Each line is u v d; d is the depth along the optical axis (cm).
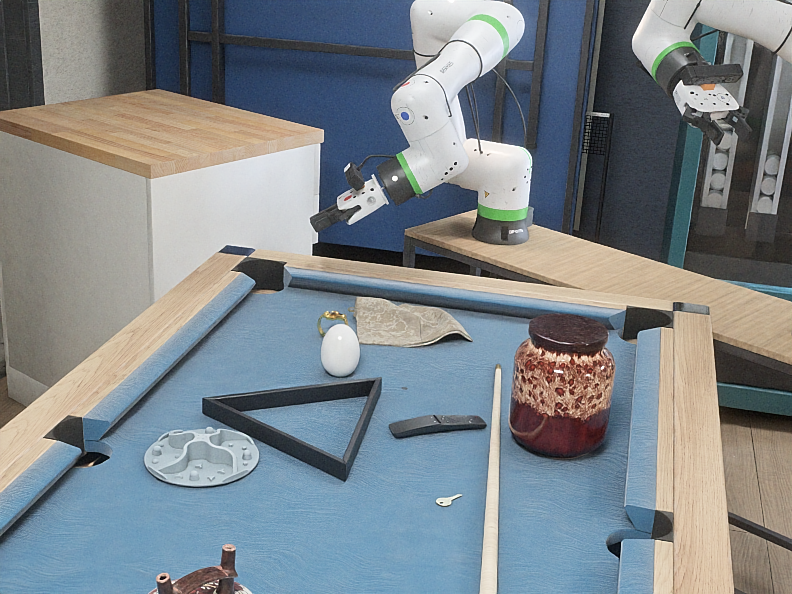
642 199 432.9
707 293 273.0
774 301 270.3
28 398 356.6
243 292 237.9
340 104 380.4
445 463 181.8
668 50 227.4
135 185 292.9
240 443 182.9
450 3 276.6
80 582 147.4
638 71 416.7
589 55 356.4
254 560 154.1
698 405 197.1
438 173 246.6
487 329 235.3
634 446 182.4
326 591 148.4
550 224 378.5
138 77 435.2
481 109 370.2
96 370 197.6
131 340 210.4
